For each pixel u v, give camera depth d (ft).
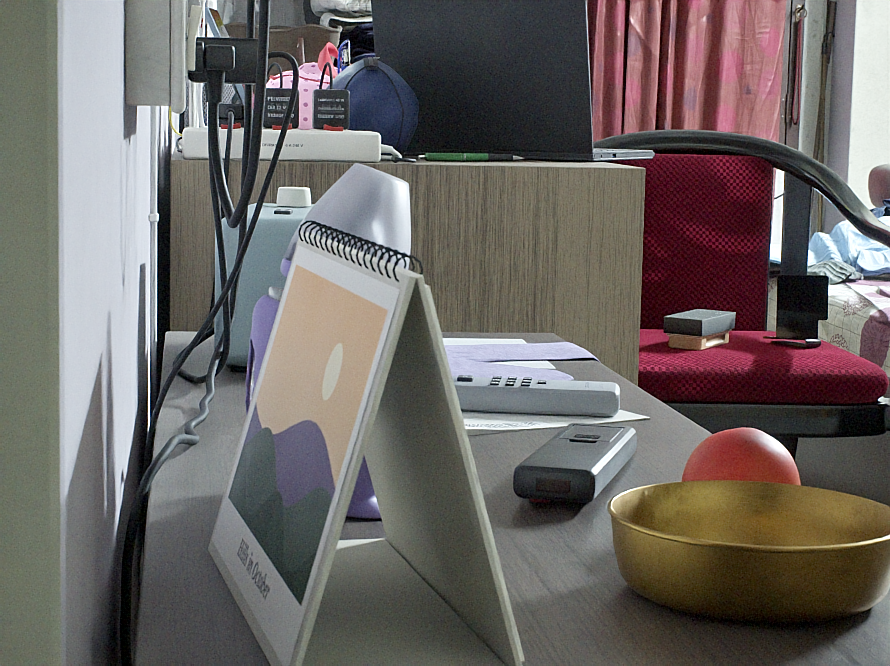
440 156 6.926
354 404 2.057
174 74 3.178
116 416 2.865
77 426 1.848
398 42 7.507
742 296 9.333
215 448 3.435
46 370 1.635
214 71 3.379
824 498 2.618
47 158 1.611
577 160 7.261
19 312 1.624
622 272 6.734
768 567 2.272
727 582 2.288
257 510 2.392
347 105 6.665
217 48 3.347
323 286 2.375
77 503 1.854
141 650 2.162
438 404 2.068
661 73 18.044
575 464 2.972
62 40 1.612
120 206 2.998
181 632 2.239
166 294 9.506
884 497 9.557
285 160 6.534
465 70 7.391
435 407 2.089
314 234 2.584
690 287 9.323
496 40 7.282
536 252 6.676
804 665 2.161
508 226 6.648
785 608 2.290
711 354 8.178
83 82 1.929
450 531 2.219
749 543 2.658
